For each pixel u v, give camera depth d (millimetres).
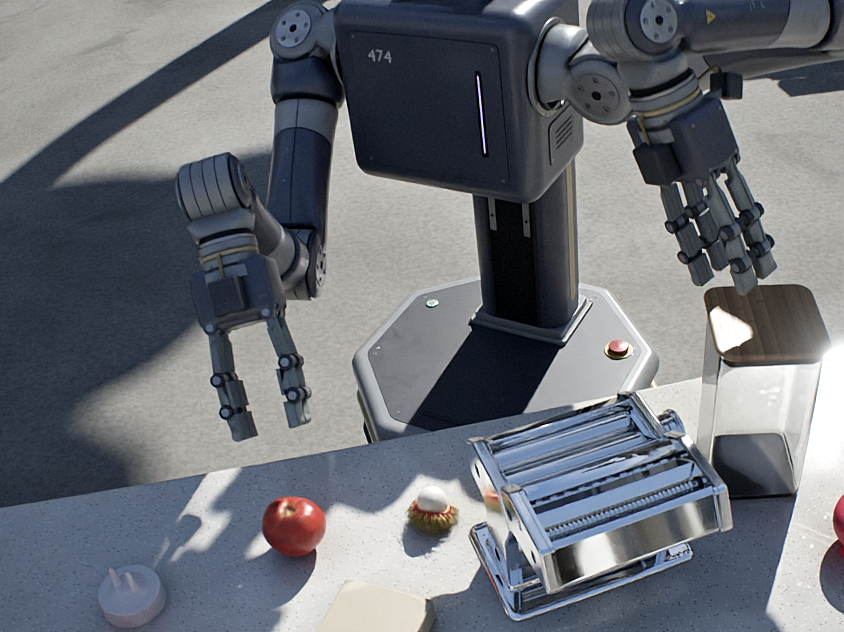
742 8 814
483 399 1571
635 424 949
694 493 803
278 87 1332
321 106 1329
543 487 848
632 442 919
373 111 1307
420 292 1823
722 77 865
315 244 1291
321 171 1325
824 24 855
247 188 1013
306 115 1321
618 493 819
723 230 844
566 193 1532
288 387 986
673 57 798
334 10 1256
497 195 1292
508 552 906
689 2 791
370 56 1254
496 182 1275
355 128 1344
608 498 818
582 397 1548
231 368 1028
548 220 1534
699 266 922
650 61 799
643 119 834
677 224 908
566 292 1634
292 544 965
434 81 1228
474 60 1179
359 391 1747
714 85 874
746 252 858
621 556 791
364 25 1231
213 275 987
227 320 994
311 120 1322
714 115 814
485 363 1640
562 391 1564
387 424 1552
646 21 775
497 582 940
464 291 1809
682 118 806
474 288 1813
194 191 989
